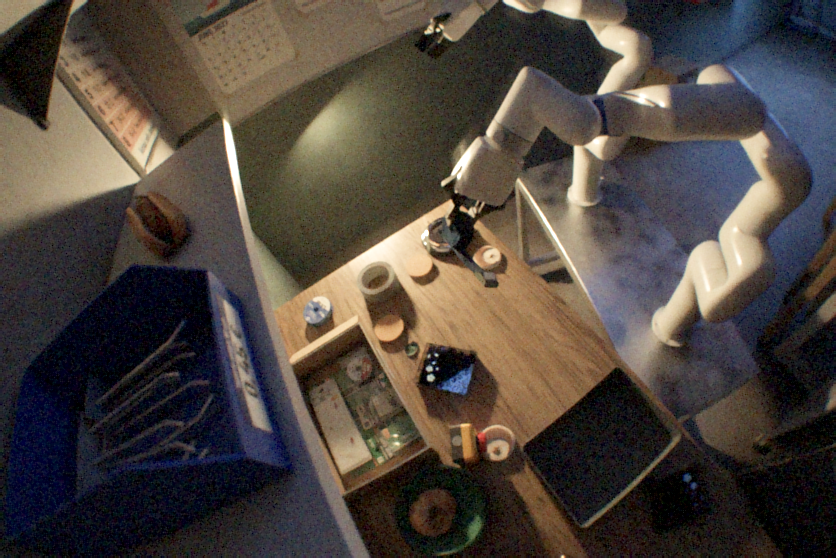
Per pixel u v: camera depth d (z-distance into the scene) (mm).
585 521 481
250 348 230
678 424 515
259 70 1082
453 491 595
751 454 870
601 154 841
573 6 619
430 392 750
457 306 860
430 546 523
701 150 1862
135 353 243
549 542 487
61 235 332
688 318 631
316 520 153
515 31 1397
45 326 252
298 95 1219
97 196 450
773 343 1058
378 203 1735
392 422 721
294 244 1662
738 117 293
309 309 980
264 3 932
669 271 835
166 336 251
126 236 455
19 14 204
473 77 1487
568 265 1001
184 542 158
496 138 491
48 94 333
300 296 1054
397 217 1851
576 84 1775
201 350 247
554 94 424
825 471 417
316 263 1800
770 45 2364
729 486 398
